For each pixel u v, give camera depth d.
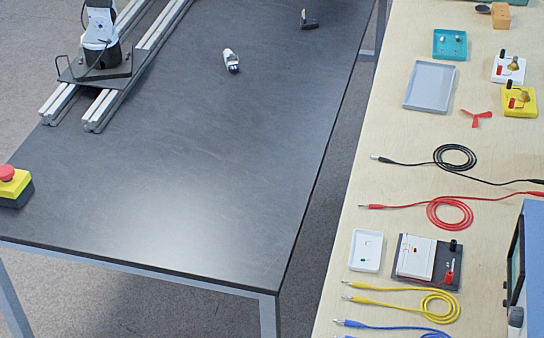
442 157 1.341
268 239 1.449
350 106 2.946
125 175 1.607
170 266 1.403
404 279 1.121
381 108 1.459
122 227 1.486
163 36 2.014
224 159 1.637
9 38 3.429
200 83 1.866
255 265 1.399
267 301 1.397
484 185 1.281
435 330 1.051
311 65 1.912
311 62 1.923
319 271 2.298
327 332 1.058
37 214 1.523
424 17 1.722
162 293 2.251
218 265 1.402
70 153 1.670
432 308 1.084
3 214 1.526
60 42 3.388
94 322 2.176
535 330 0.873
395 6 1.766
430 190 1.276
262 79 1.871
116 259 1.424
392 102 1.473
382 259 1.159
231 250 1.430
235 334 2.128
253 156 1.642
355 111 2.920
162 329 2.149
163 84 1.867
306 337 2.112
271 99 1.804
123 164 1.635
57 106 1.742
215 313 2.187
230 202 1.532
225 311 2.192
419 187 1.282
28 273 2.329
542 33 1.653
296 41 2.004
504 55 1.546
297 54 1.955
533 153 1.342
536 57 1.580
